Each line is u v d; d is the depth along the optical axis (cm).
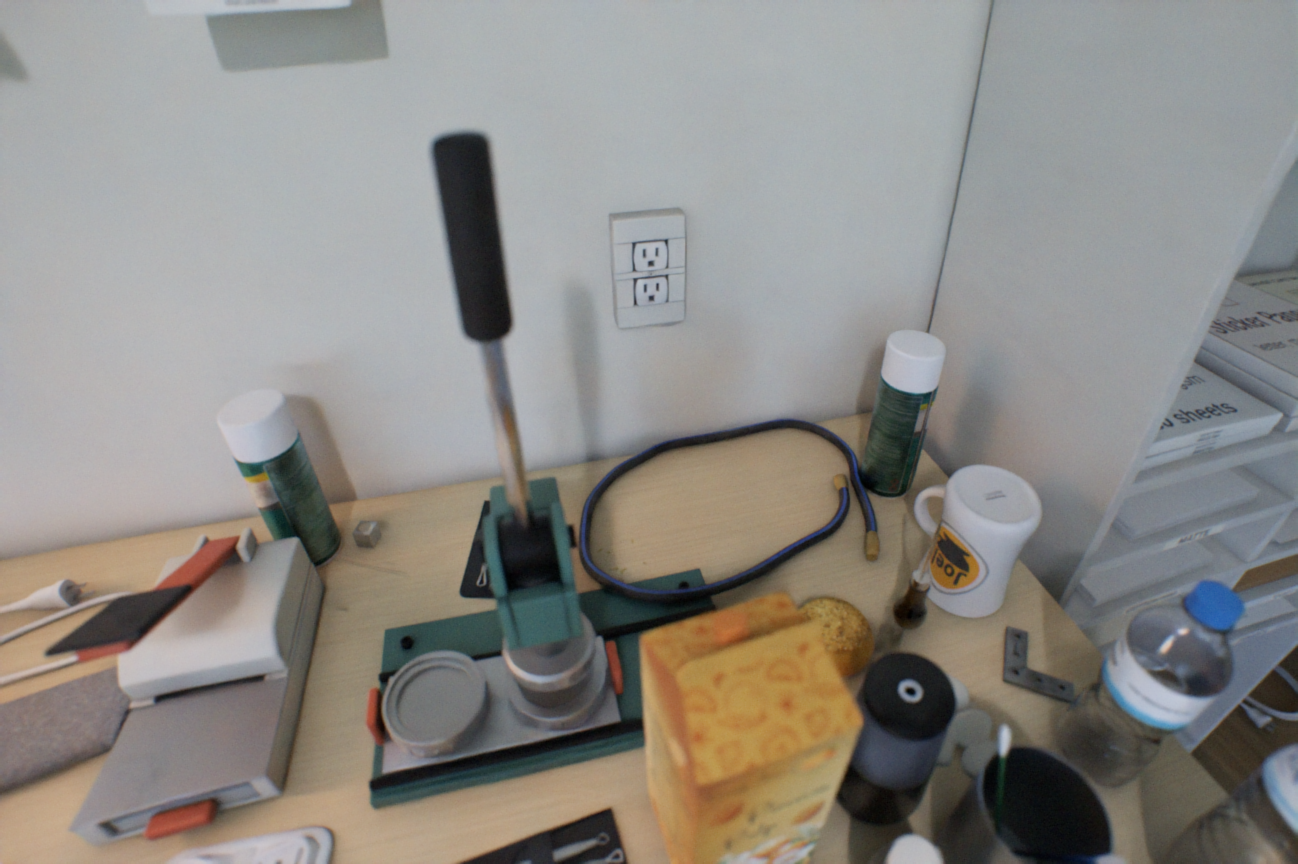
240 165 50.5
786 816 33.5
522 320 66.0
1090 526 58.6
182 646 45.8
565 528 39.8
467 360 66.6
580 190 60.5
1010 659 53.5
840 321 77.4
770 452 78.6
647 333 71.0
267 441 53.4
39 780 44.6
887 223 71.8
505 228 60.4
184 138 48.2
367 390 65.1
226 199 51.5
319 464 68.0
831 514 69.7
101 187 48.2
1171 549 76.4
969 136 67.2
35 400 55.5
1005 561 54.2
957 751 47.2
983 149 65.5
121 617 38.2
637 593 57.6
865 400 85.7
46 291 51.0
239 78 47.2
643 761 47.0
